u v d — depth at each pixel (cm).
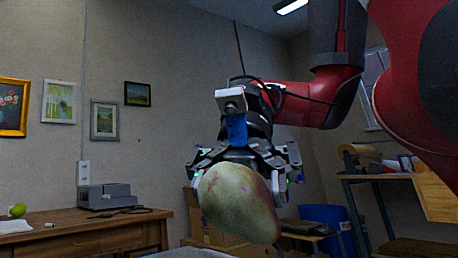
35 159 159.3
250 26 339.5
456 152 29.4
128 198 146.5
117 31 223.4
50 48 186.7
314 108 45.3
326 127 46.0
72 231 102.7
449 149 28.9
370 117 289.6
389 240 255.0
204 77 263.6
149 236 122.3
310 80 343.0
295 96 45.0
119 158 188.3
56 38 191.5
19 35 177.8
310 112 45.6
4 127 154.6
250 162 33.2
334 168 308.1
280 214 259.8
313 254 220.3
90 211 139.9
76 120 180.3
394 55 27.6
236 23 326.5
